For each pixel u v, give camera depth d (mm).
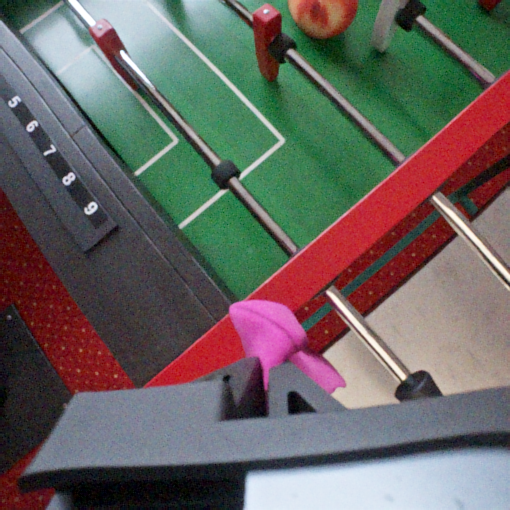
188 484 54
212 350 288
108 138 460
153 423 54
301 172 434
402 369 310
